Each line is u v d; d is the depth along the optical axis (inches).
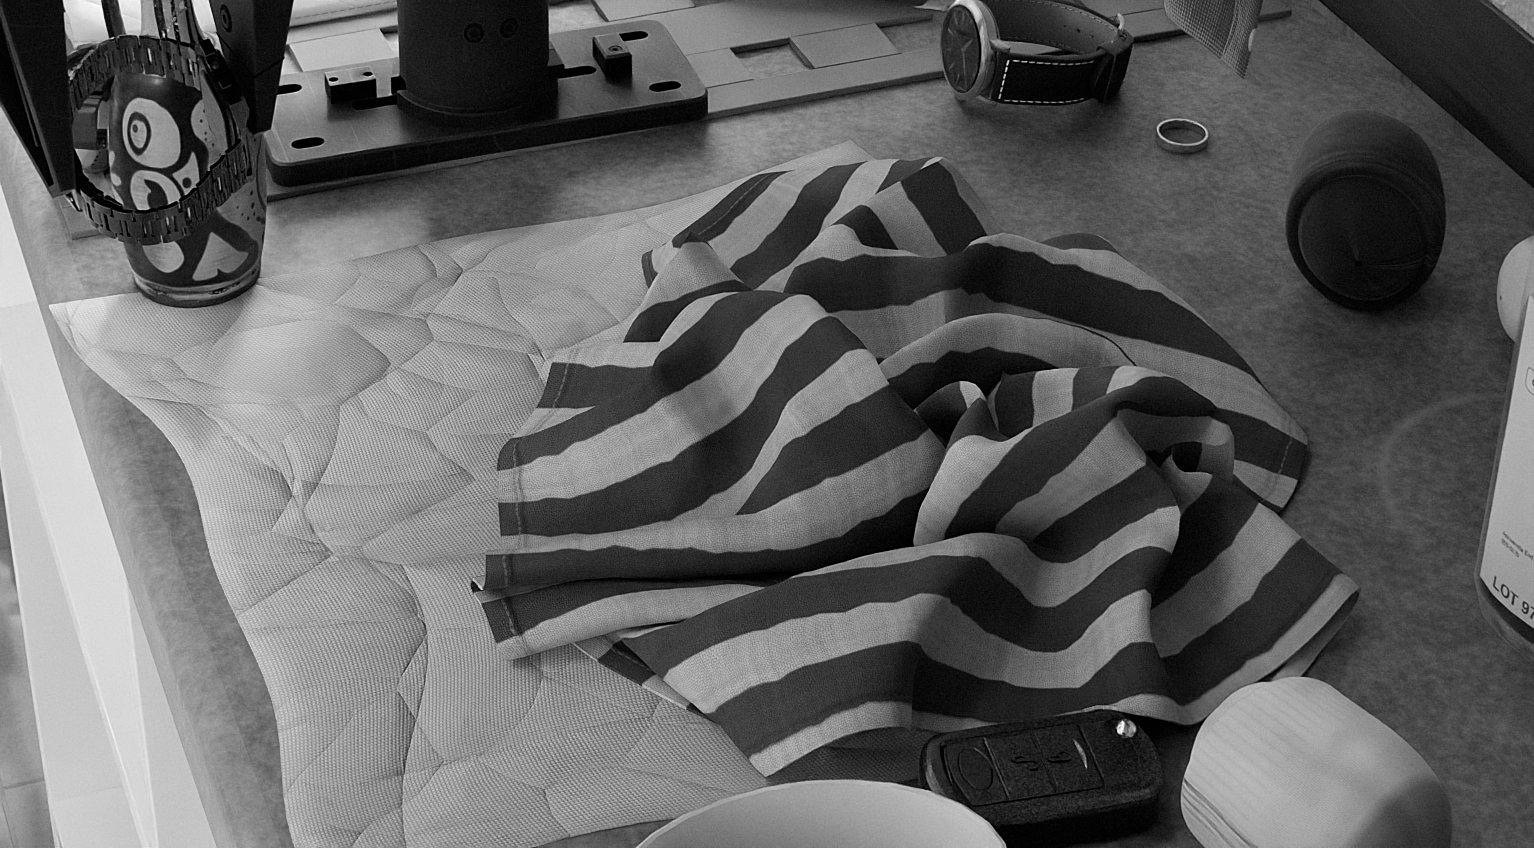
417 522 39.24
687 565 37.30
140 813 59.11
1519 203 47.01
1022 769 34.45
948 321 41.12
